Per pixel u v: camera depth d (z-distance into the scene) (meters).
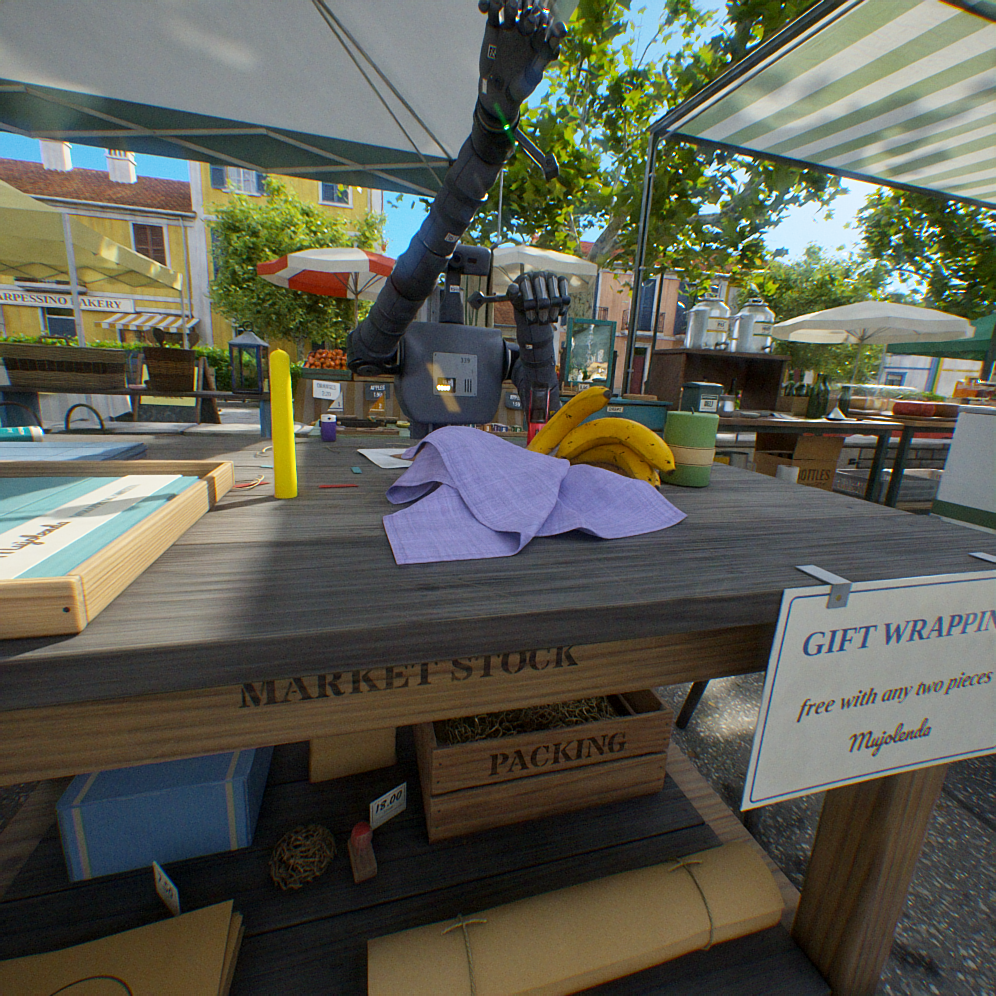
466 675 0.347
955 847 1.002
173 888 0.585
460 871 0.670
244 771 0.670
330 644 0.251
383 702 0.334
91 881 0.632
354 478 0.594
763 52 1.933
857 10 1.705
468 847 0.705
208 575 0.305
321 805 0.759
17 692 0.216
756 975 0.569
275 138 2.453
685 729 1.303
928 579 0.368
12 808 0.977
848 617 0.354
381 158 2.621
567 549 0.385
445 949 0.506
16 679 0.215
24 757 0.278
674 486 0.647
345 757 0.812
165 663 0.231
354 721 0.331
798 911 0.610
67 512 0.354
